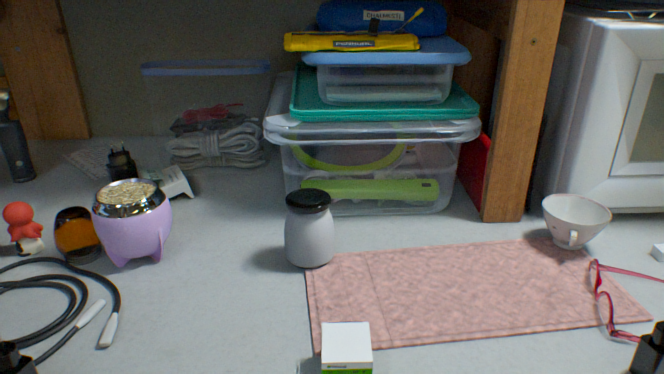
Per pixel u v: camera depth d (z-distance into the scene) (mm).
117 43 1007
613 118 684
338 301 587
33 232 664
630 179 730
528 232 740
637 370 486
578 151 705
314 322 554
